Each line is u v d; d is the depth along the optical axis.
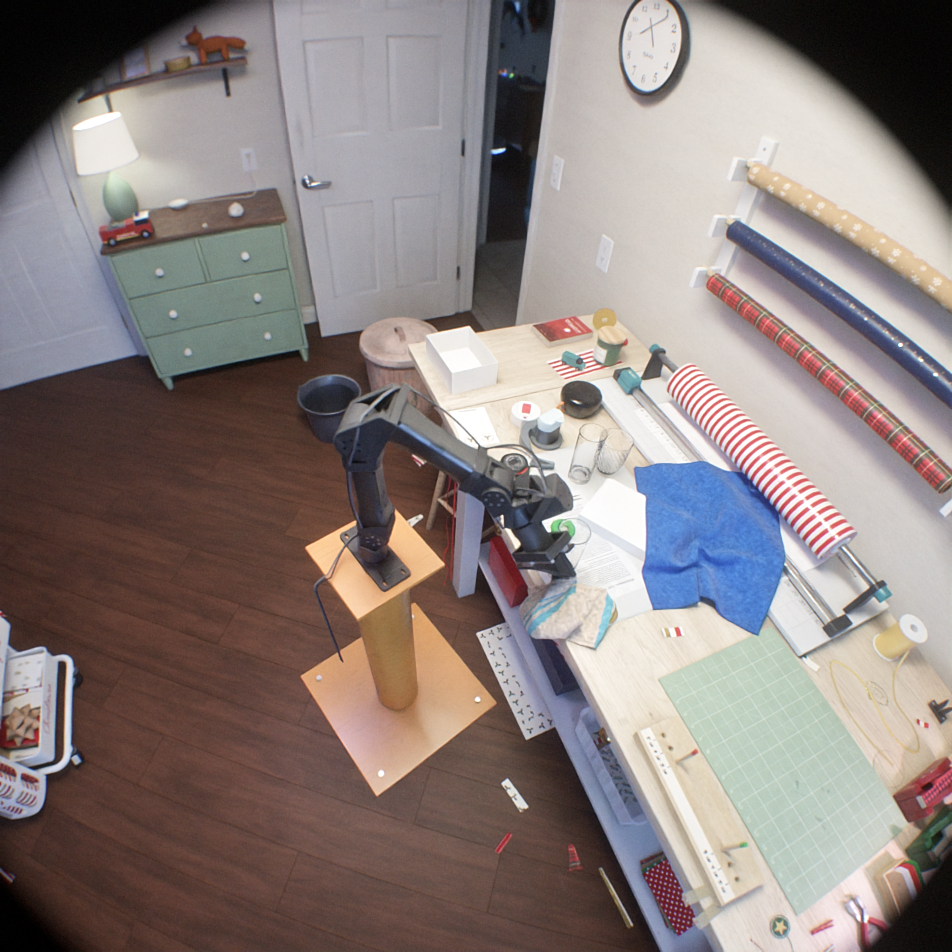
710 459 1.310
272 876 1.448
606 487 1.215
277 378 2.907
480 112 2.493
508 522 0.915
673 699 0.935
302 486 2.409
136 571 2.081
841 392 1.005
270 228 2.353
